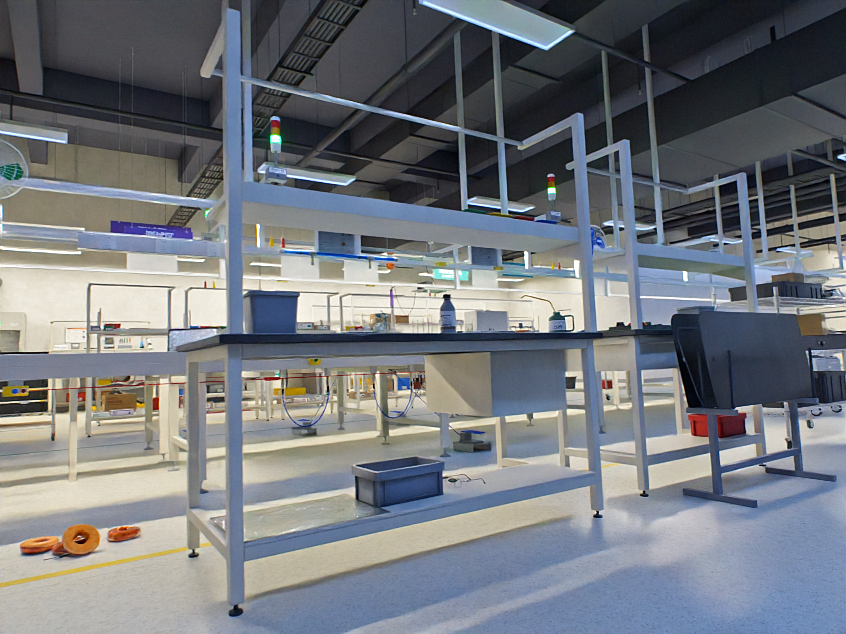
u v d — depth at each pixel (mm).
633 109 7446
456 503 1975
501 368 2313
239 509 1579
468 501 2003
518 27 4177
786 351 2927
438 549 2040
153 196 3505
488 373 2293
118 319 11626
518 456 3930
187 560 2026
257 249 3830
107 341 11290
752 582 1643
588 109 9635
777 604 1495
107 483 3525
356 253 4241
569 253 2522
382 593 1667
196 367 2117
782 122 6526
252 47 7622
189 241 3553
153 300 12015
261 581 1798
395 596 1642
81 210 11446
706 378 2732
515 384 2346
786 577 1670
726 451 3811
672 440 3139
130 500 3025
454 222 2090
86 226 11468
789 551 1883
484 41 7696
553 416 6530
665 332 2824
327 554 2032
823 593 1552
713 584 1640
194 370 2112
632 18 6156
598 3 5915
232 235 1613
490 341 2121
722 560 1826
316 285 14049
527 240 2386
